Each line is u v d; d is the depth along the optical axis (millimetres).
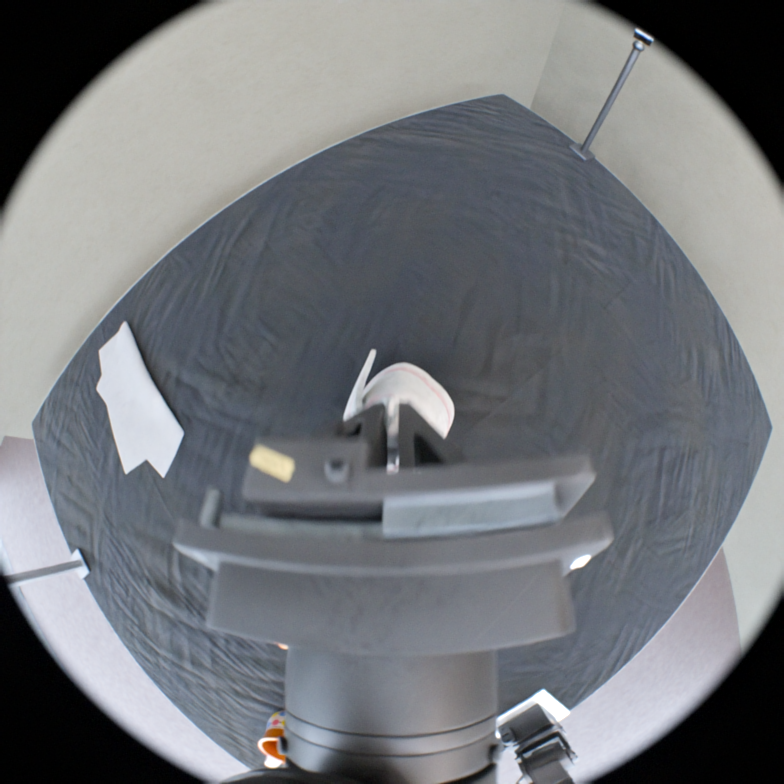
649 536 428
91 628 1035
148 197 474
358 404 184
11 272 273
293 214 539
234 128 480
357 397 194
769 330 565
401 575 60
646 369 486
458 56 560
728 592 1091
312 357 486
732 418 468
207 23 204
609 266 525
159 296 510
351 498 71
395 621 53
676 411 472
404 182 554
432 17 398
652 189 750
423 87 643
